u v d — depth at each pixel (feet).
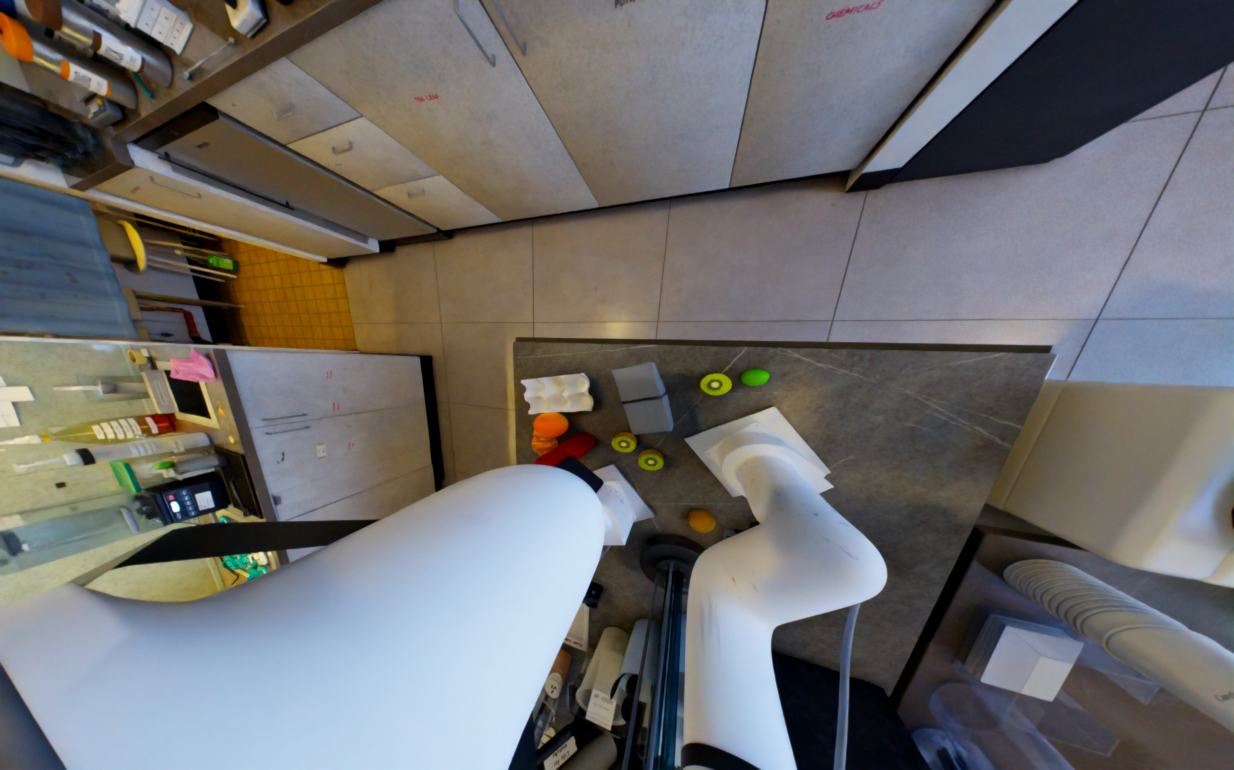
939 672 1.452
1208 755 1.175
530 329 5.114
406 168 3.264
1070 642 1.173
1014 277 2.981
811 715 1.391
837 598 0.582
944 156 2.710
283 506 4.077
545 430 1.607
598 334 4.697
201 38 2.132
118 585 4.213
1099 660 1.223
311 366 4.144
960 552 1.276
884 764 1.228
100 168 3.128
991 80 1.981
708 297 4.010
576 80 2.151
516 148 2.877
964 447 1.184
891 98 2.185
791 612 0.624
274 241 5.138
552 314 4.896
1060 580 1.114
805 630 1.610
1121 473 1.003
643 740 1.752
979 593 1.313
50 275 3.567
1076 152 2.664
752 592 0.661
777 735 0.468
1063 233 2.803
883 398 1.238
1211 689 0.774
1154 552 0.936
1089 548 1.057
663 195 3.572
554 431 1.621
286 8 1.812
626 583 1.974
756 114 2.373
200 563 4.929
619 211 4.141
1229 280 2.547
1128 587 1.138
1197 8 1.572
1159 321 2.731
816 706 1.429
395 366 5.318
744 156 2.852
